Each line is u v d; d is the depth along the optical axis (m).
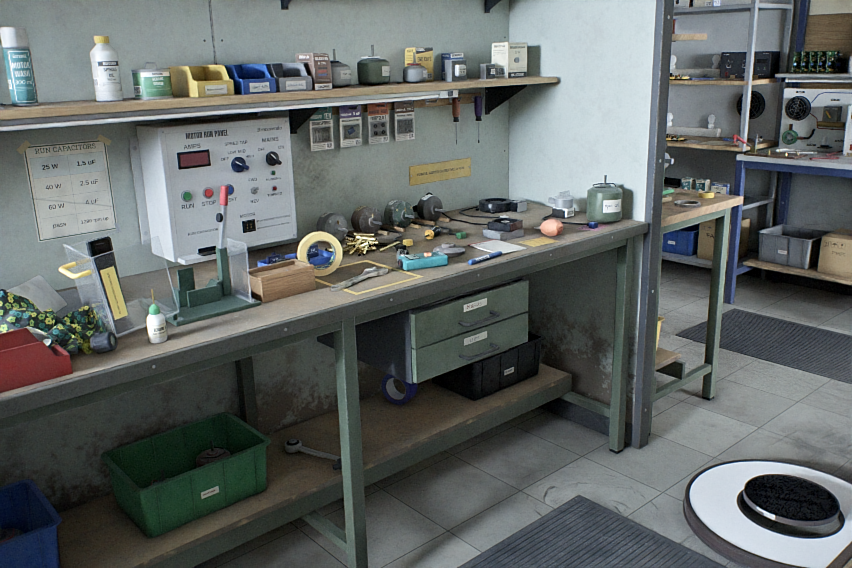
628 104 2.577
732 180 4.882
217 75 2.043
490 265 2.119
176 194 2.005
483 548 2.295
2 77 1.829
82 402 1.481
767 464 2.604
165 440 2.190
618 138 2.633
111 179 2.041
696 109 4.951
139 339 1.628
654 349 2.831
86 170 1.993
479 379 2.665
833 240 4.105
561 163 2.839
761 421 3.021
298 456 2.347
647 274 2.652
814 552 2.148
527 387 2.784
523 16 2.834
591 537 2.327
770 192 4.677
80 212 2.004
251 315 1.761
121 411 2.183
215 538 2.020
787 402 3.175
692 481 2.508
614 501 2.515
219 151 2.061
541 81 2.698
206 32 2.133
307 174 2.436
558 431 2.986
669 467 2.709
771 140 4.606
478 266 2.112
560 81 2.767
